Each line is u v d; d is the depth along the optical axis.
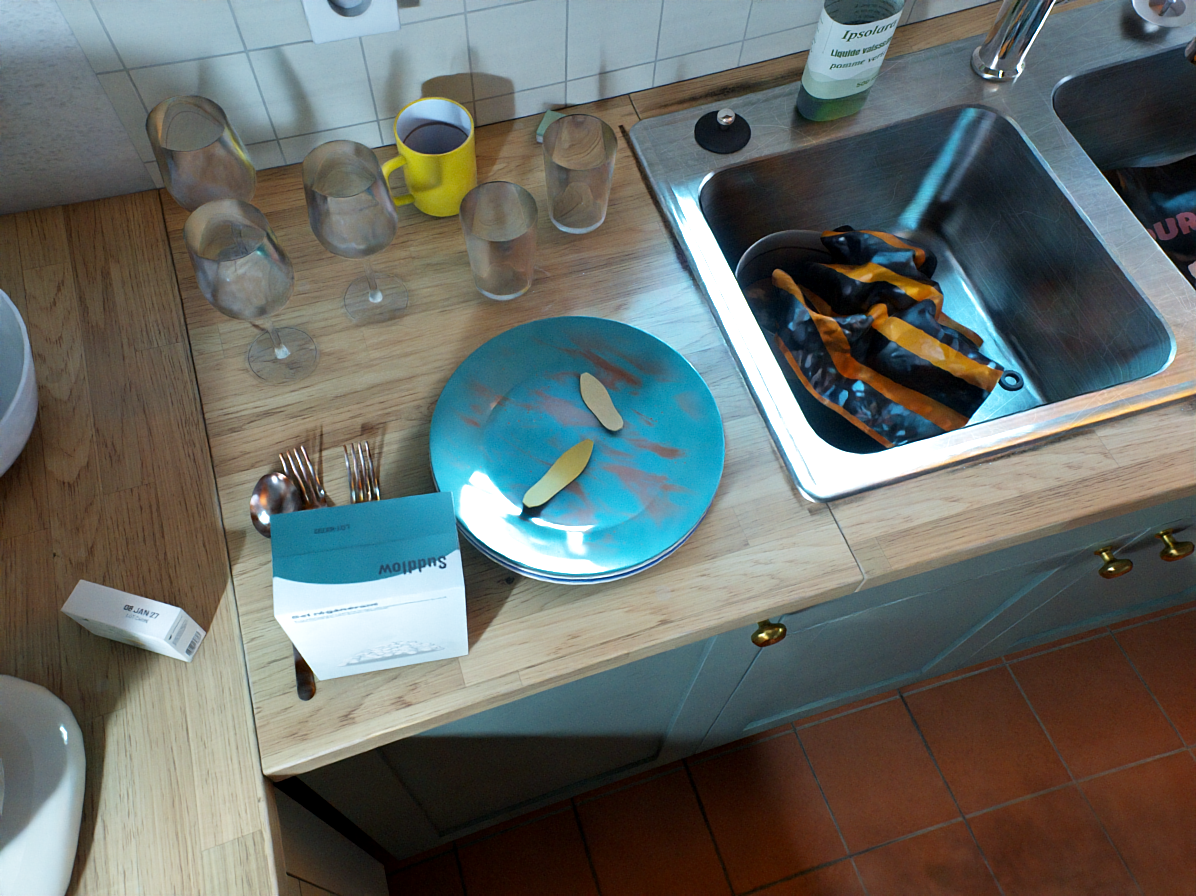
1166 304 0.998
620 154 1.083
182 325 0.958
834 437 1.127
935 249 1.261
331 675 0.785
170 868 0.735
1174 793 1.673
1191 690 1.754
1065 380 1.124
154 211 1.023
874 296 1.118
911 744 1.690
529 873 1.576
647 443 0.879
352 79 0.995
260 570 0.842
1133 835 1.640
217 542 0.853
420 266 1.002
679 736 1.379
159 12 0.882
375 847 1.589
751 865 1.593
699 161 1.077
